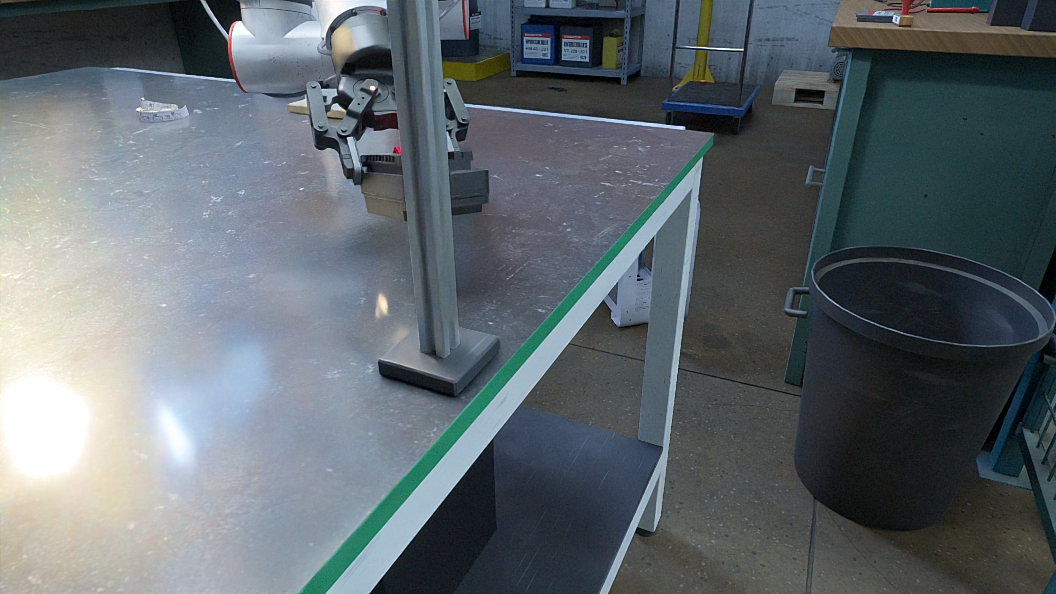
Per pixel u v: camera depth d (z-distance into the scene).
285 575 0.303
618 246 0.647
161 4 3.696
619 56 5.411
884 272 1.432
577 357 1.883
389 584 0.760
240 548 0.317
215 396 0.422
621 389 1.750
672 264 1.041
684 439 1.575
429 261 0.408
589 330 2.013
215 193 0.758
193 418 0.403
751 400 1.707
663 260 1.045
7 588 0.298
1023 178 1.396
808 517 1.362
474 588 0.940
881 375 1.175
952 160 1.434
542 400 1.709
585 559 0.983
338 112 1.064
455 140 0.611
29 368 0.450
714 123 4.242
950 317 1.400
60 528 0.328
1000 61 1.327
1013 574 1.239
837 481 1.337
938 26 1.342
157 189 0.771
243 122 1.050
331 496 0.346
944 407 1.156
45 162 0.865
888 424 1.209
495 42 6.093
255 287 0.554
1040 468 1.271
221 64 3.775
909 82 1.404
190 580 0.301
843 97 1.431
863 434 1.249
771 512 1.374
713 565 1.259
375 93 0.607
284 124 1.038
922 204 1.494
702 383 1.772
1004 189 1.418
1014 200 1.420
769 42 5.199
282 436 0.388
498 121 1.051
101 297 0.539
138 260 0.601
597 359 1.874
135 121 1.058
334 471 0.362
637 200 0.734
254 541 0.320
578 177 0.805
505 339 0.481
